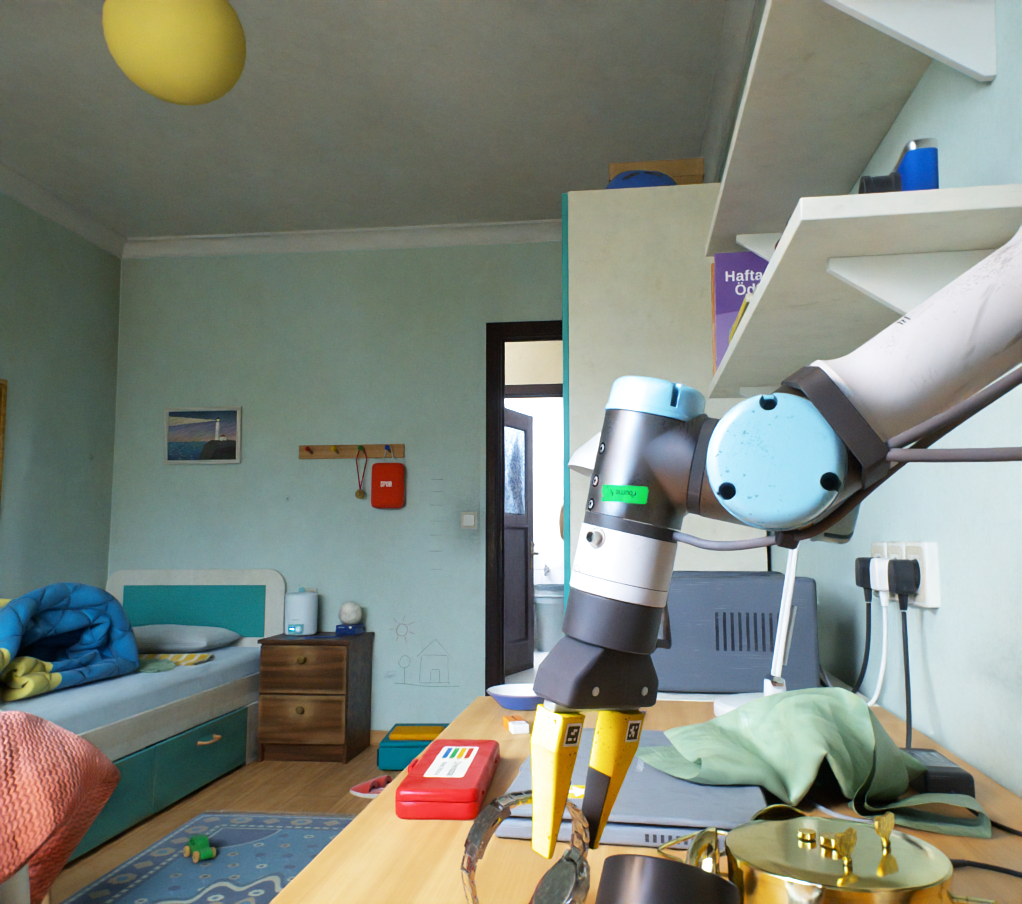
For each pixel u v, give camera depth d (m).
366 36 2.821
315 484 4.480
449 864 0.657
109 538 4.590
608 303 2.491
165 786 3.261
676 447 0.526
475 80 3.077
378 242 4.546
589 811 0.566
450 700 4.285
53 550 4.160
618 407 0.544
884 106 1.216
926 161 0.843
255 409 4.561
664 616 0.608
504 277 4.456
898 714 1.274
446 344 4.462
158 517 4.572
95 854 2.853
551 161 3.715
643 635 0.533
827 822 0.586
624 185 2.628
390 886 0.616
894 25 0.937
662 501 0.532
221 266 4.662
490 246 4.481
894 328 0.413
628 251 2.498
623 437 0.538
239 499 4.525
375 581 4.391
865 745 0.812
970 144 0.985
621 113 3.309
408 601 4.359
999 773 0.932
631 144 3.561
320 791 3.514
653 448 0.530
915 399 0.400
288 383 4.551
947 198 0.801
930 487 1.119
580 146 3.577
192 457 4.561
